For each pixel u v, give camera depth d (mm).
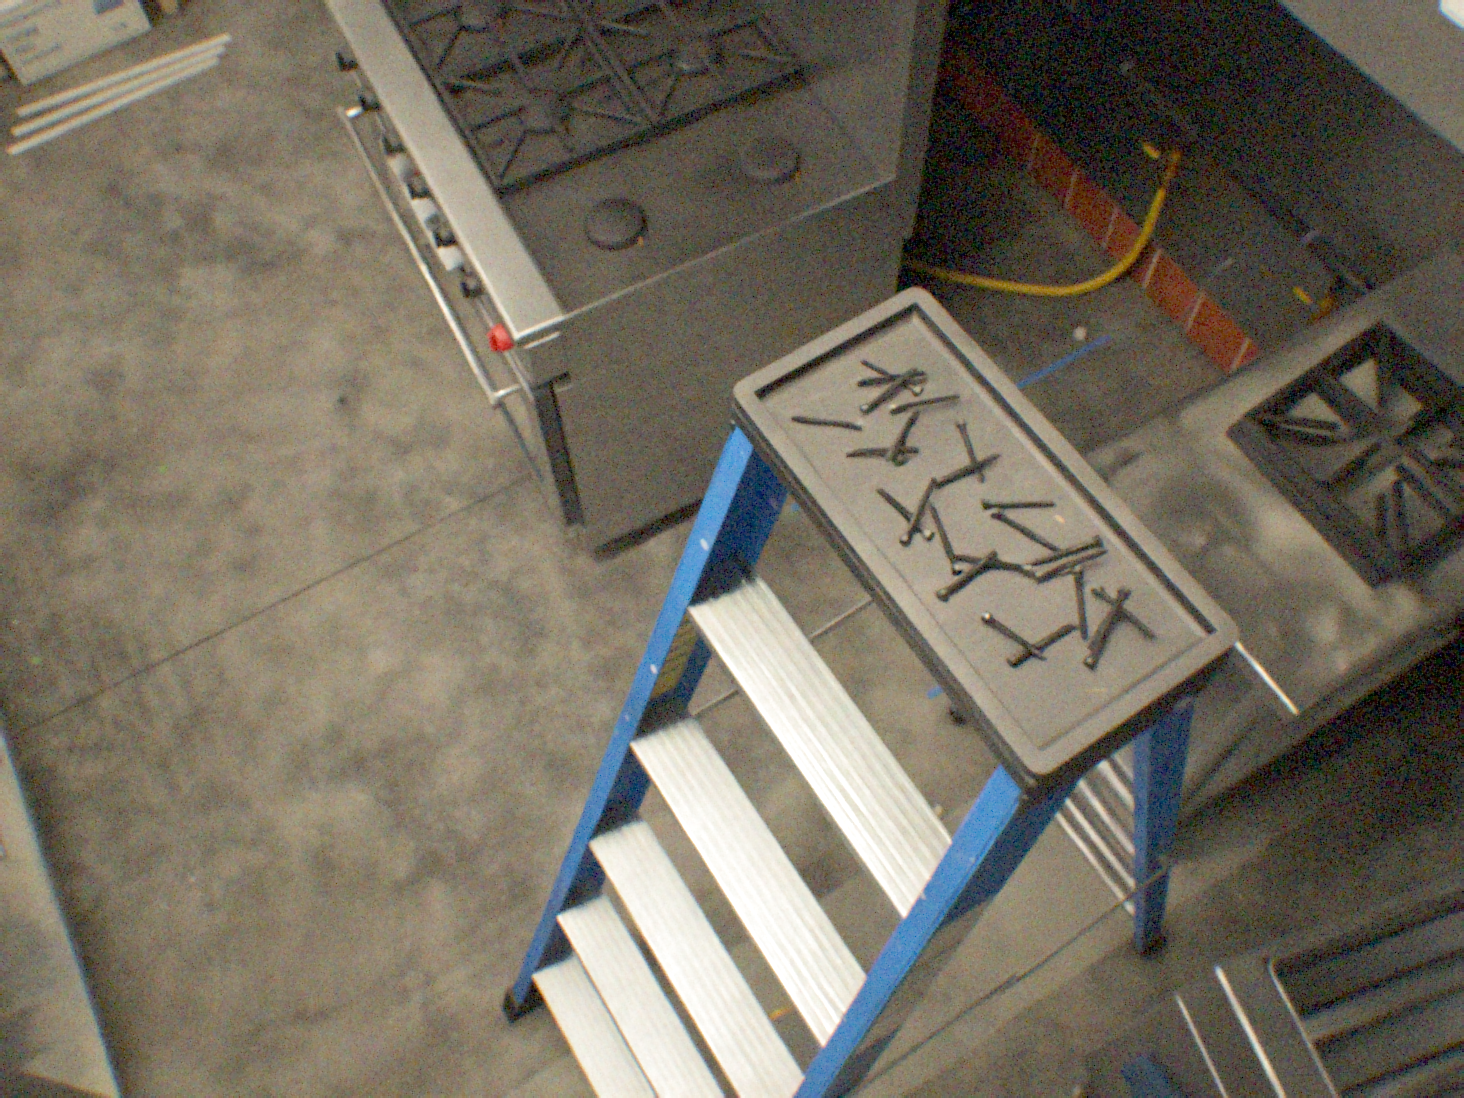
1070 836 2322
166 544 2951
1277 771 2637
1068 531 979
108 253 3387
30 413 3139
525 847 2590
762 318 2394
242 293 3312
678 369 2391
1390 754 2651
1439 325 2063
